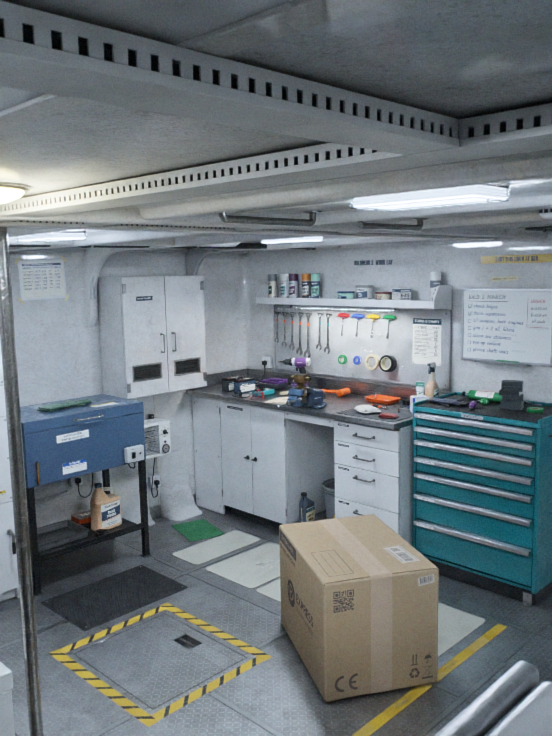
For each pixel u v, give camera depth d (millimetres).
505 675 334
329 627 2870
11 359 2415
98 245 3576
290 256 5214
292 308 5233
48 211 1606
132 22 507
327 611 2859
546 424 3581
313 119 668
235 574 4162
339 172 1045
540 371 3980
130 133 915
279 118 661
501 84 704
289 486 4723
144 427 4812
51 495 4501
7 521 3815
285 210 2182
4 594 3891
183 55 549
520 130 789
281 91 627
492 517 3782
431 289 4311
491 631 3458
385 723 2781
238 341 5589
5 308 2387
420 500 4094
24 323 4315
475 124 827
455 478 3915
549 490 3675
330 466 5016
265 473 4819
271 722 2801
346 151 962
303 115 650
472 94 743
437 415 3945
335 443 4346
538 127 775
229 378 5112
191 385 4915
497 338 4131
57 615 3711
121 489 4917
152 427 4952
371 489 4189
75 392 4601
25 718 2857
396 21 516
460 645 3339
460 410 3881
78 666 3224
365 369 4821
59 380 4513
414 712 2845
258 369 5589
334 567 2990
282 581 3496
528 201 1841
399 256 4550
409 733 2718
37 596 3934
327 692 2906
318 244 4388
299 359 5041
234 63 586
